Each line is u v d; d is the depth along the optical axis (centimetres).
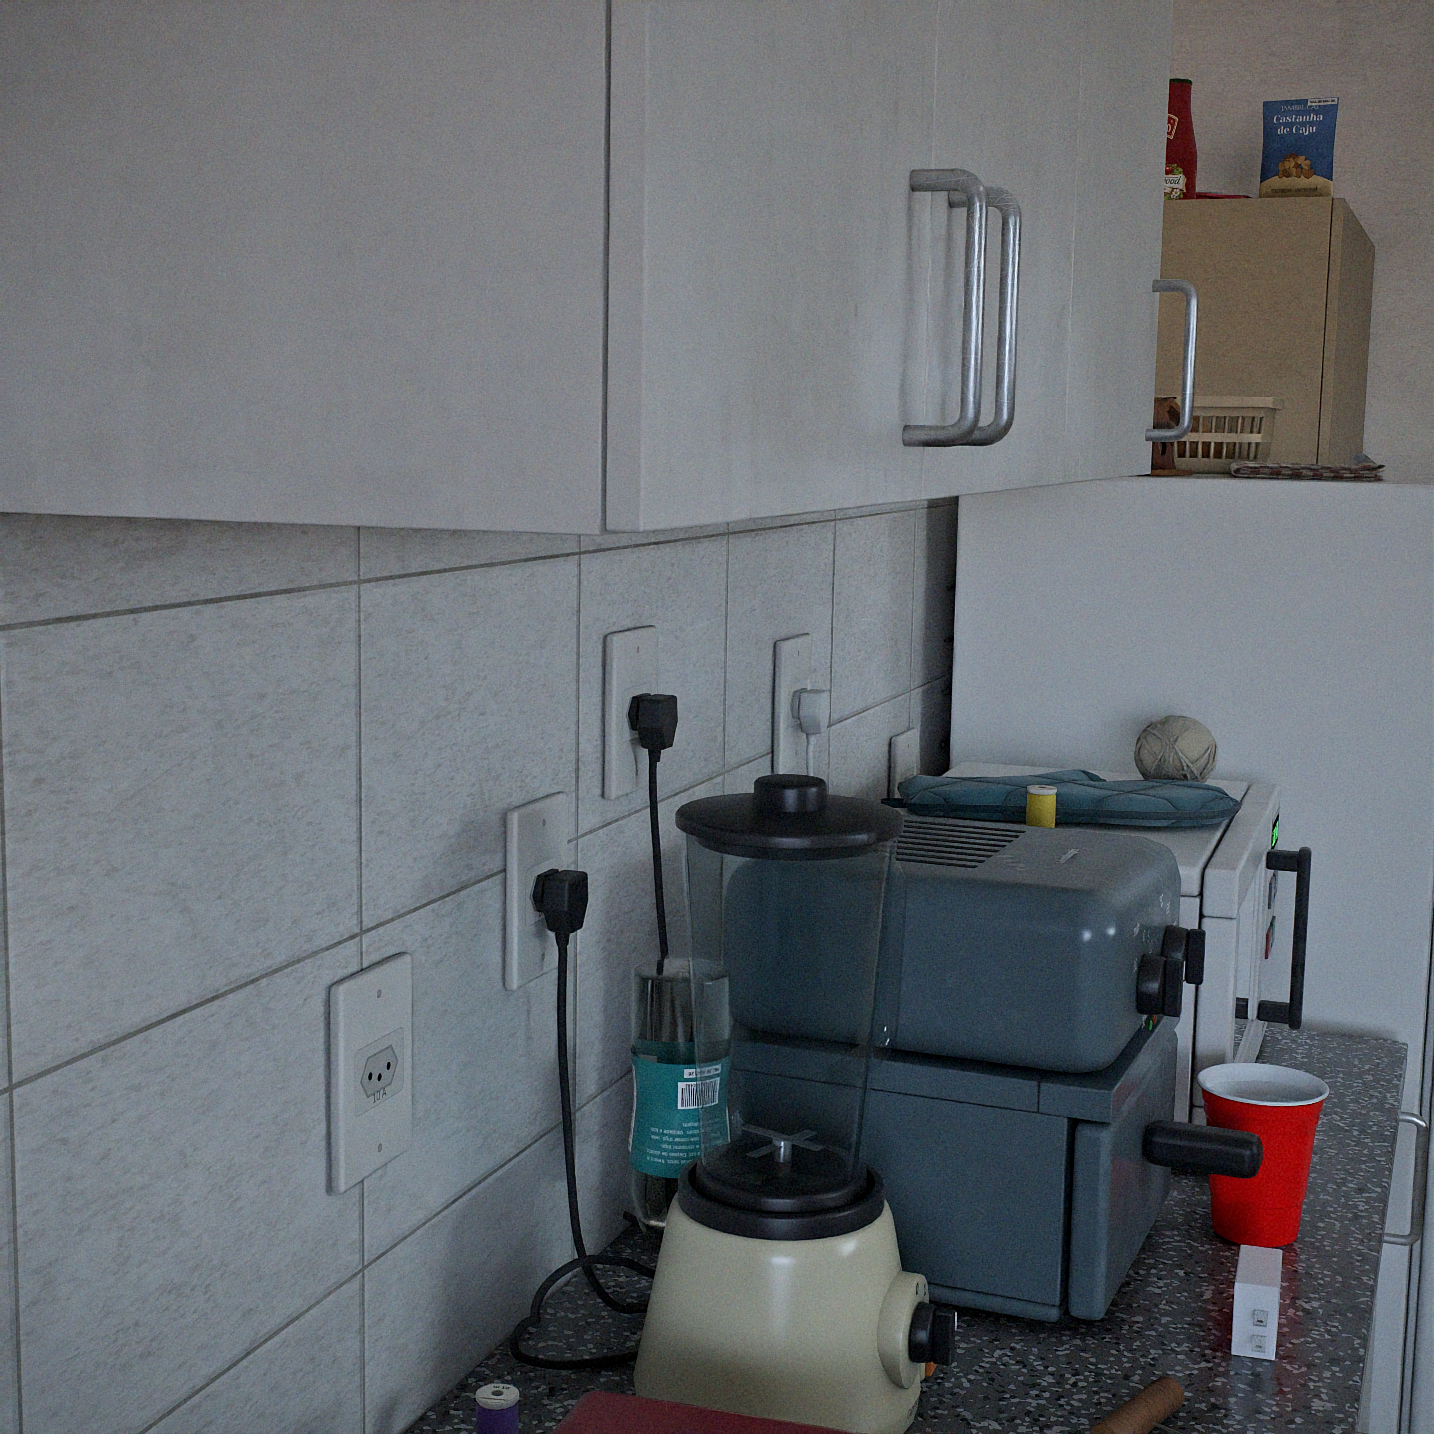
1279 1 351.4
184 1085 102.4
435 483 76.9
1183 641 221.7
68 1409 95.3
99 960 95.3
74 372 81.9
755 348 84.5
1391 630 214.2
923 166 106.9
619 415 74.2
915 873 143.4
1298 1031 213.6
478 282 75.3
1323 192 289.6
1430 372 350.4
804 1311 121.6
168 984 100.5
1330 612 216.1
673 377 76.3
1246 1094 162.3
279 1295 112.1
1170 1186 162.4
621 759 149.5
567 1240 148.8
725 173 80.0
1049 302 139.0
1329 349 278.0
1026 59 127.6
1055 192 138.5
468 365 75.9
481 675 130.0
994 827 160.0
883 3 98.3
